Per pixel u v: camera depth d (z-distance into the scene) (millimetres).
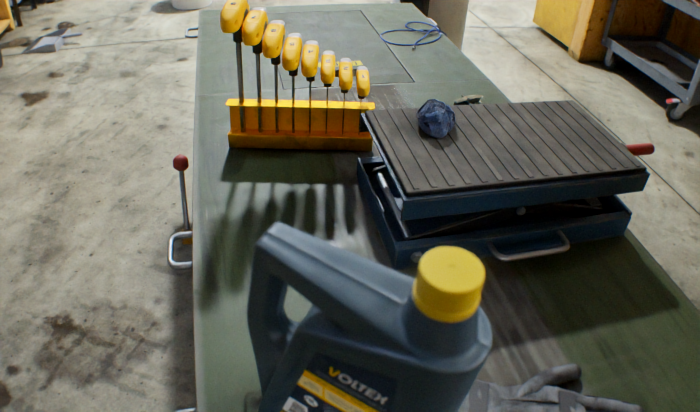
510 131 821
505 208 770
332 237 808
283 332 479
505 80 2615
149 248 1544
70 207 1673
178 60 2631
